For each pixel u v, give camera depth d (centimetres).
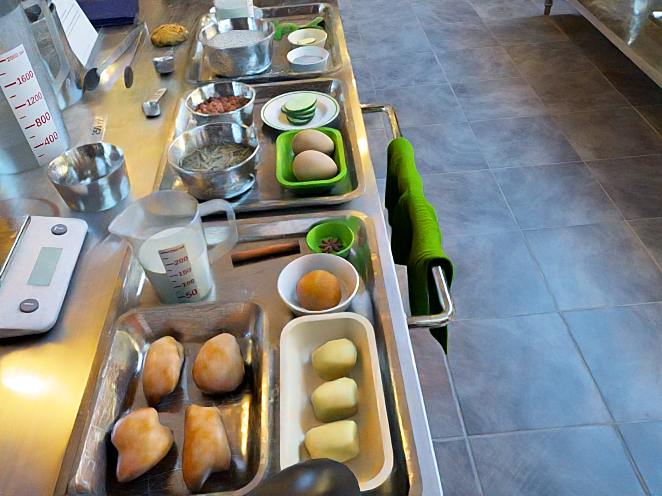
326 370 47.0
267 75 88.7
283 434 41.9
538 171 201.9
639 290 158.0
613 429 128.1
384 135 226.0
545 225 180.4
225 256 61.4
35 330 53.8
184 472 41.5
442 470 123.6
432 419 132.8
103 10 118.7
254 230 62.4
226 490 41.8
